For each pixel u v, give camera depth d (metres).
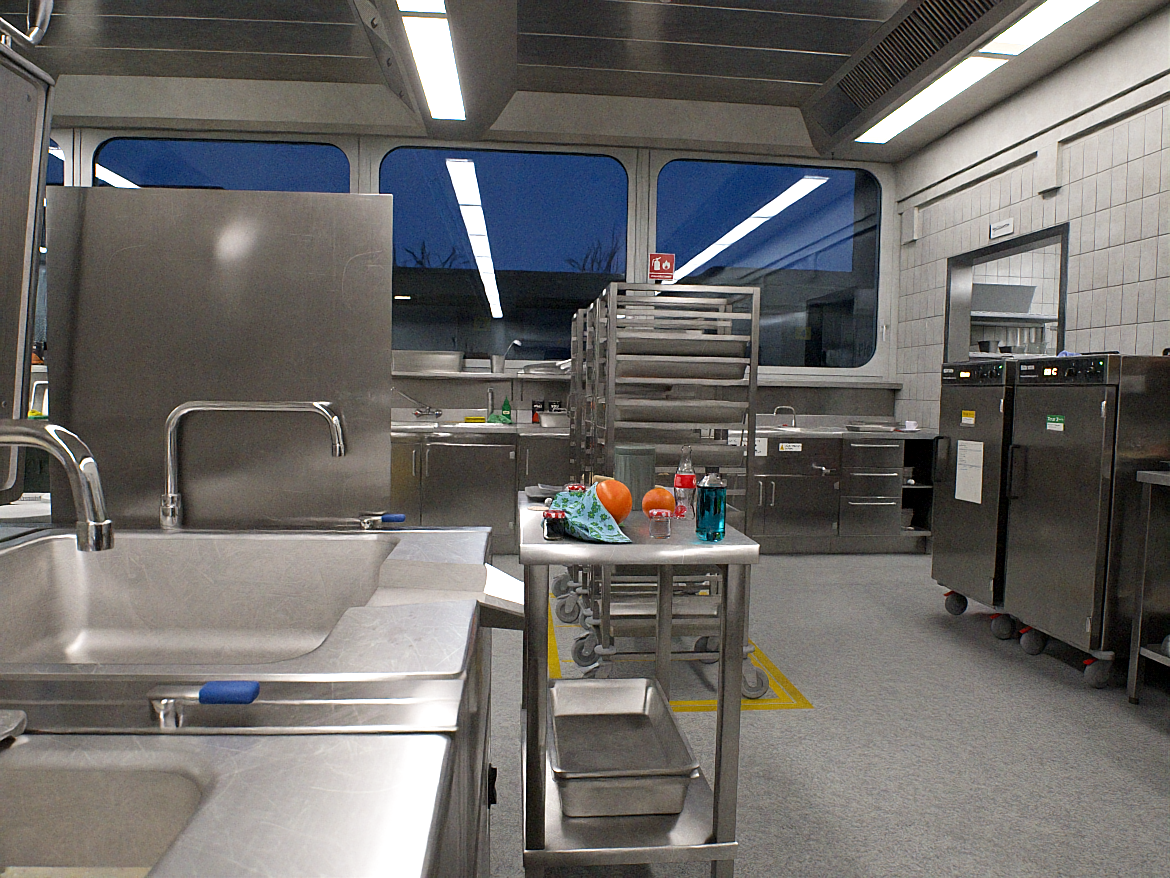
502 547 5.265
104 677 0.650
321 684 0.647
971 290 5.277
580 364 3.663
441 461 5.071
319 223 1.356
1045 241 4.361
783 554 5.440
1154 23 3.433
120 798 0.508
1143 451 2.838
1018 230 4.538
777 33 4.389
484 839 1.133
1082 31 3.662
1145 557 2.759
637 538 1.533
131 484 1.354
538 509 1.861
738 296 2.935
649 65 4.876
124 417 1.346
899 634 3.638
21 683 0.624
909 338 5.834
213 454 1.364
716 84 5.152
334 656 0.715
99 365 1.336
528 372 5.493
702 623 2.833
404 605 0.890
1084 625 2.899
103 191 1.318
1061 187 4.162
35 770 0.501
